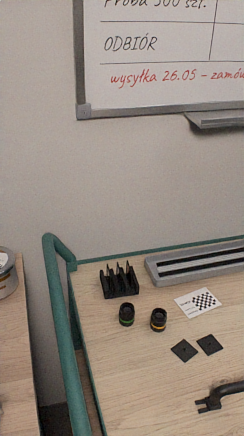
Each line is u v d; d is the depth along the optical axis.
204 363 0.702
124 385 0.661
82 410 0.492
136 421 0.608
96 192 0.868
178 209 0.968
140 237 0.990
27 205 0.838
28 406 0.582
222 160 0.913
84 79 0.694
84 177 0.835
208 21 0.693
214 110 0.810
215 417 0.616
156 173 0.882
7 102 0.696
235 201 1.007
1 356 0.655
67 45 0.665
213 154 0.895
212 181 0.943
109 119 0.770
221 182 0.953
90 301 0.819
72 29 0.651
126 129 0.794
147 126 0.803
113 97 0.733
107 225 0.935
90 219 0.909
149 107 0.762
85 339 0.738
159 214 0.961
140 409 0.626
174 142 0.845
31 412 0.574
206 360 0.708
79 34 0.645
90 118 0.741
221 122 0.750
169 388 0.659
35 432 0.548
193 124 0.831
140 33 0.675
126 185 0.879
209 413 0.622
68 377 0.530
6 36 0.628
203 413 0.622
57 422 1.406
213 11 0.684
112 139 0.799
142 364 0.697
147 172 0.873
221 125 0.753
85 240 0.945
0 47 0.636
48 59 0.671
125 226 0.953
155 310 0.755
